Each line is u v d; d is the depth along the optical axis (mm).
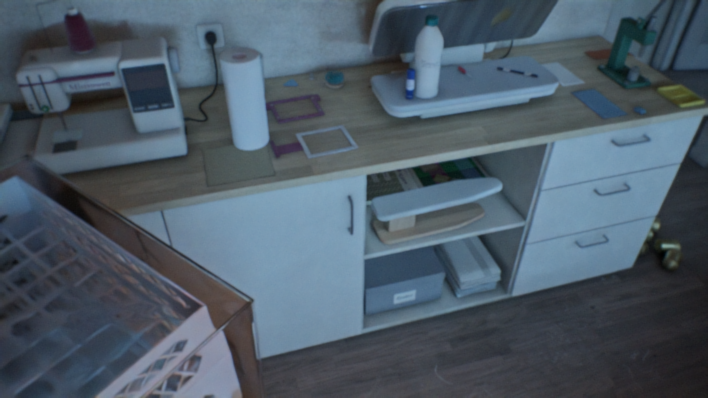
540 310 2319
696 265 2530
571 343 2192
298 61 2009
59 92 1434
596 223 2106
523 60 1966
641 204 2116
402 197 1910
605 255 2262
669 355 2152
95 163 1535
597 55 2174
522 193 1998
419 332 2227
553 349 2169
